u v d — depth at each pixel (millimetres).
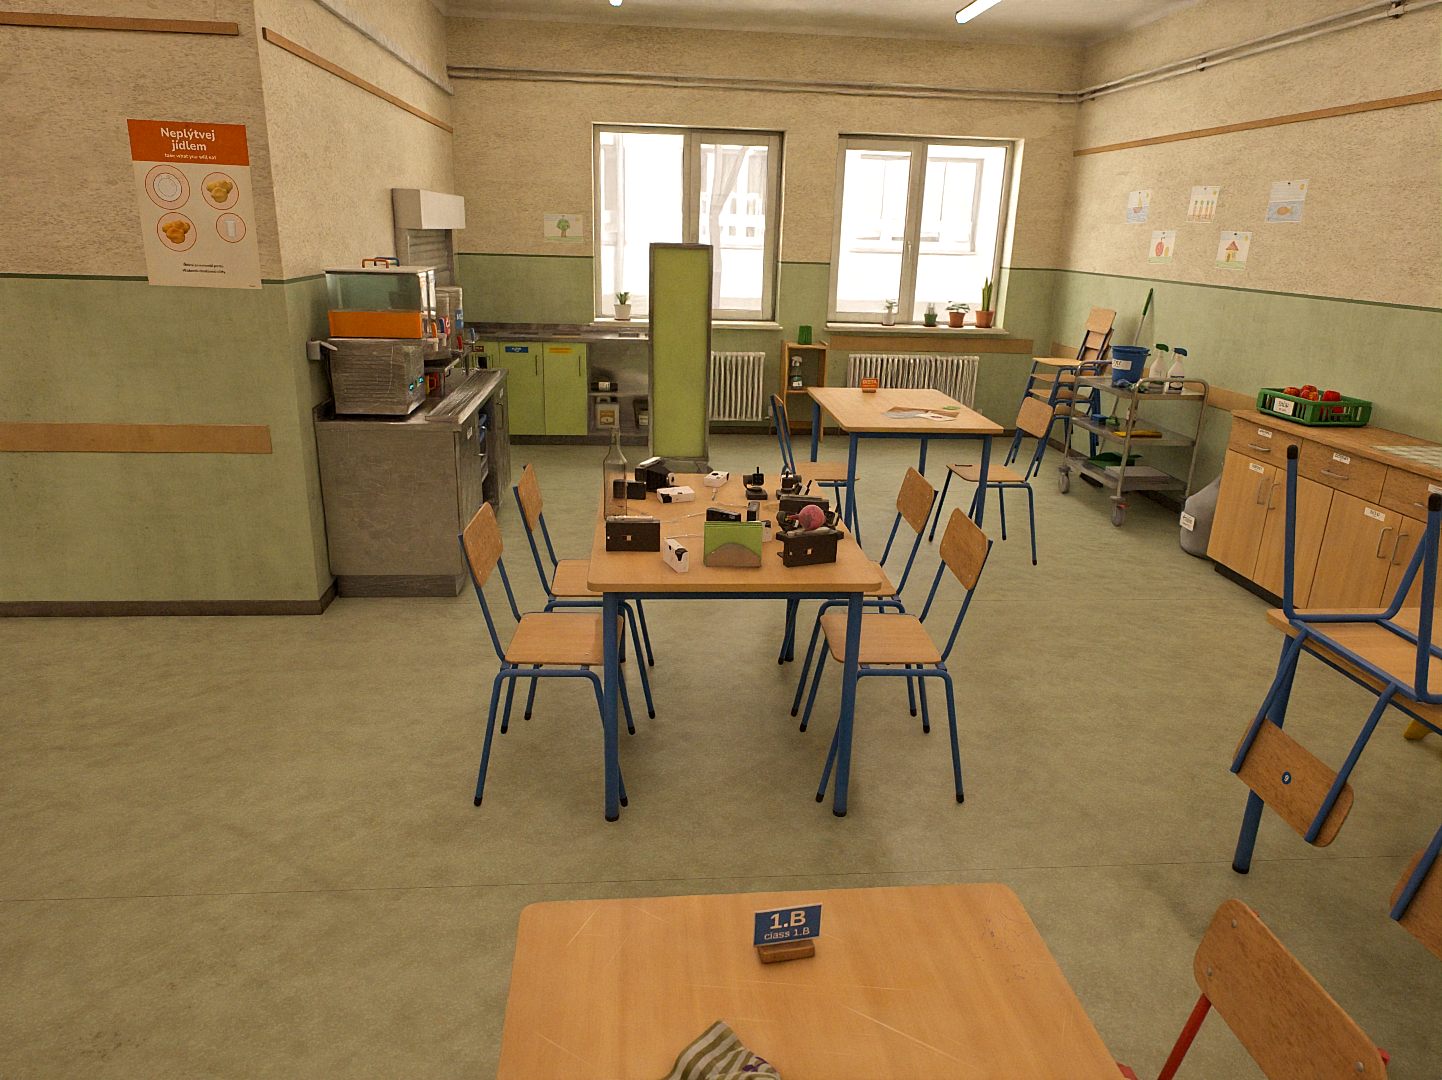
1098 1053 1270
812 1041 1275
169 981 2184
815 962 1413
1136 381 6159
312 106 4116
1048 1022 1318
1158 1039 2107
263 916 2395
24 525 3984
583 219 7515
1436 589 3646
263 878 2532
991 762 3194
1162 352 5943
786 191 7580
